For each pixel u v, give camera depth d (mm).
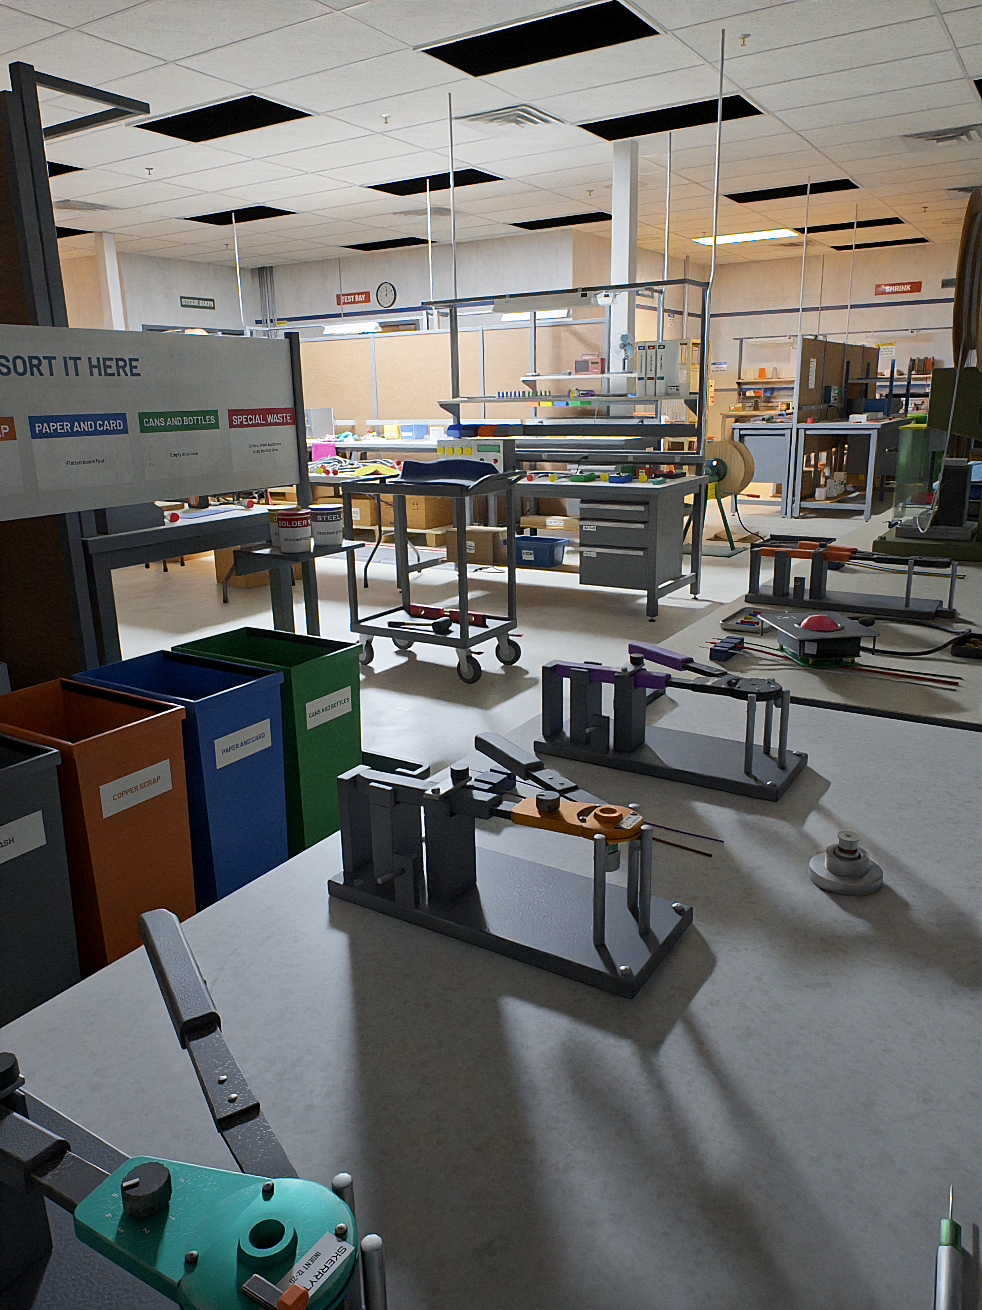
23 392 2094
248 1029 506
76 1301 342
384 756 2916
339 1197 300
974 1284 354
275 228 10325
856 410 10038
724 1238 375
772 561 6885
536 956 552
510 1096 454
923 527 1863
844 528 8410
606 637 4856
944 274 12545
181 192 8444
